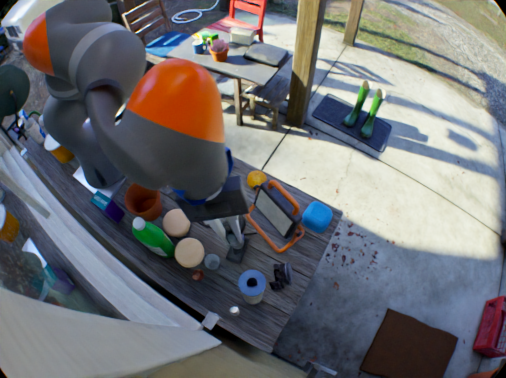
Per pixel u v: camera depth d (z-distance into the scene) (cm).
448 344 134.2
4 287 86.8
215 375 31.2
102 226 94.4
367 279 165.5
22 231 75.4
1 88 114.6
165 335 34.3
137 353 19.7
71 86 55.0
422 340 139.5
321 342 147.1
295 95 201.1
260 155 214.3
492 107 262.7
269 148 217.6
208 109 31.3
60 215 79.1
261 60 181.0
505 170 208.4
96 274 65.8
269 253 89.9
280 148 217.5
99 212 97.3
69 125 71.6
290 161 211.4
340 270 169.7
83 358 11.8
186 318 64.9
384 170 207.1
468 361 123.5
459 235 176.3
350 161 211.3
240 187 45.6
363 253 174.3
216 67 181.8
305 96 197.0
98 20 41.5
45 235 70.9
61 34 31.8
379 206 191.6
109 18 44.6
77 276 65.1
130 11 190.6
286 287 84.2
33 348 8.3
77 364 10.6
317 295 162.3
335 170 207.2
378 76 269.1
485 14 589.0
